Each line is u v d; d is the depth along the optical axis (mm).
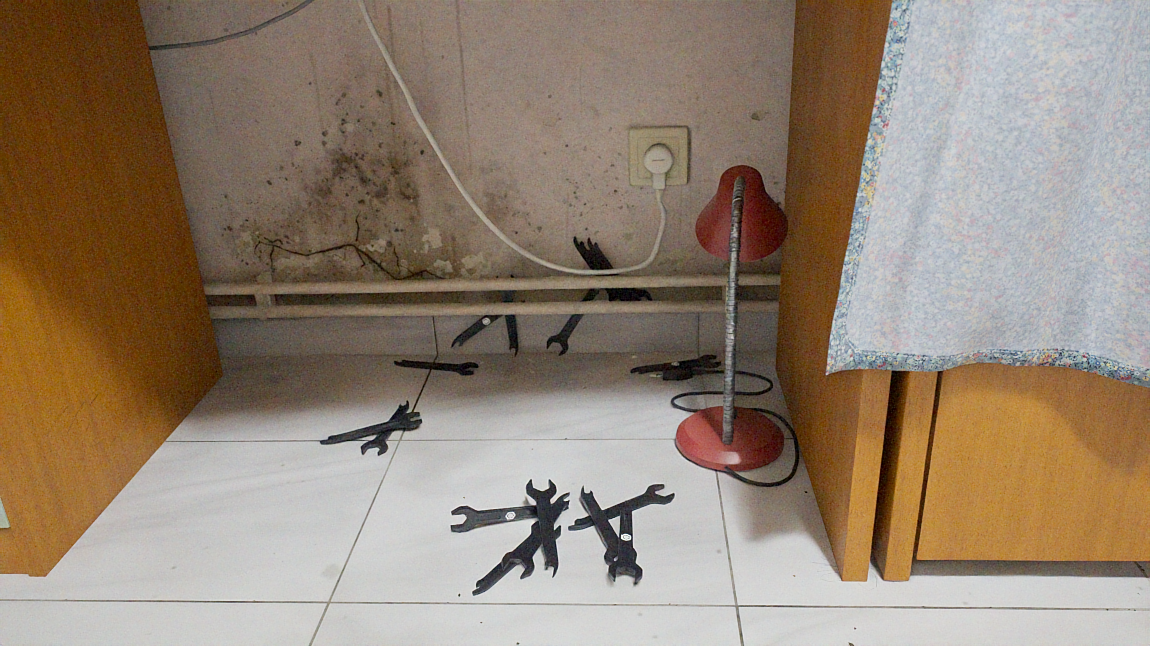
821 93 950
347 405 1256
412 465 1111
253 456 1145
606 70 1208
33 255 934
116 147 1086
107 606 901
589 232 1304
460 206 1299
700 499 1022
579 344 1368
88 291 1027
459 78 1224
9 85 902
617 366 1329
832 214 905
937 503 841
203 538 995
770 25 1173
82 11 1023
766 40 1181
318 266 1351
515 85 1224
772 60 1191
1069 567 894
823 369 960
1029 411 796
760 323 1336
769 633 830
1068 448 808
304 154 1281
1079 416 795
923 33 633
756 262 1308
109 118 1073
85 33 1028
